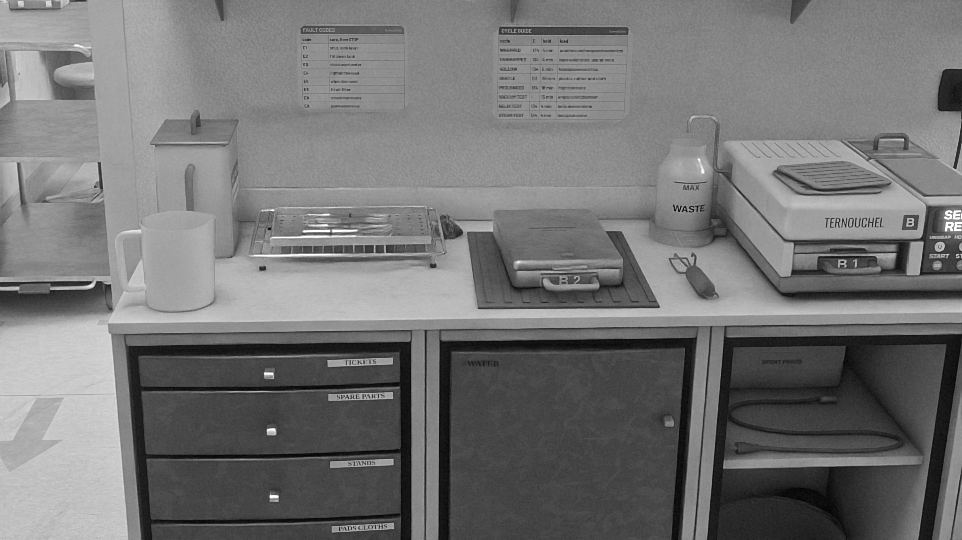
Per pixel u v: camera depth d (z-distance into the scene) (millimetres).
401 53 2492
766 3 2516
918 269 2197
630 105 2563
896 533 2463
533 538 2256
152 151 2519
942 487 2317
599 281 2231
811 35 2544
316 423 2152
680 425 2249
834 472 2800
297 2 2447
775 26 2533
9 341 4279
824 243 2195
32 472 3455
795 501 2706
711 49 2538
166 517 2195
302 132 2530
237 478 2174
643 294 2210
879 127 2617
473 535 2251
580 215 2455
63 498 3330
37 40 4208
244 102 2502
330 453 2187
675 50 2533
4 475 3437
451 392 2162
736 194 2447
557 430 2190
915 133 2628
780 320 2153
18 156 4312
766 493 2842
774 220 2212
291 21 2458
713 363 2184
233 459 2164
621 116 2566
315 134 2533
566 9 2490
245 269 2308
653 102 2564
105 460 3524
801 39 2545
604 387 2171
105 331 4373
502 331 2129
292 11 2452
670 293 2232
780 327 2165
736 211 2449
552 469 2214
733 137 2601
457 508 2233
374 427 2168
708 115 2449
